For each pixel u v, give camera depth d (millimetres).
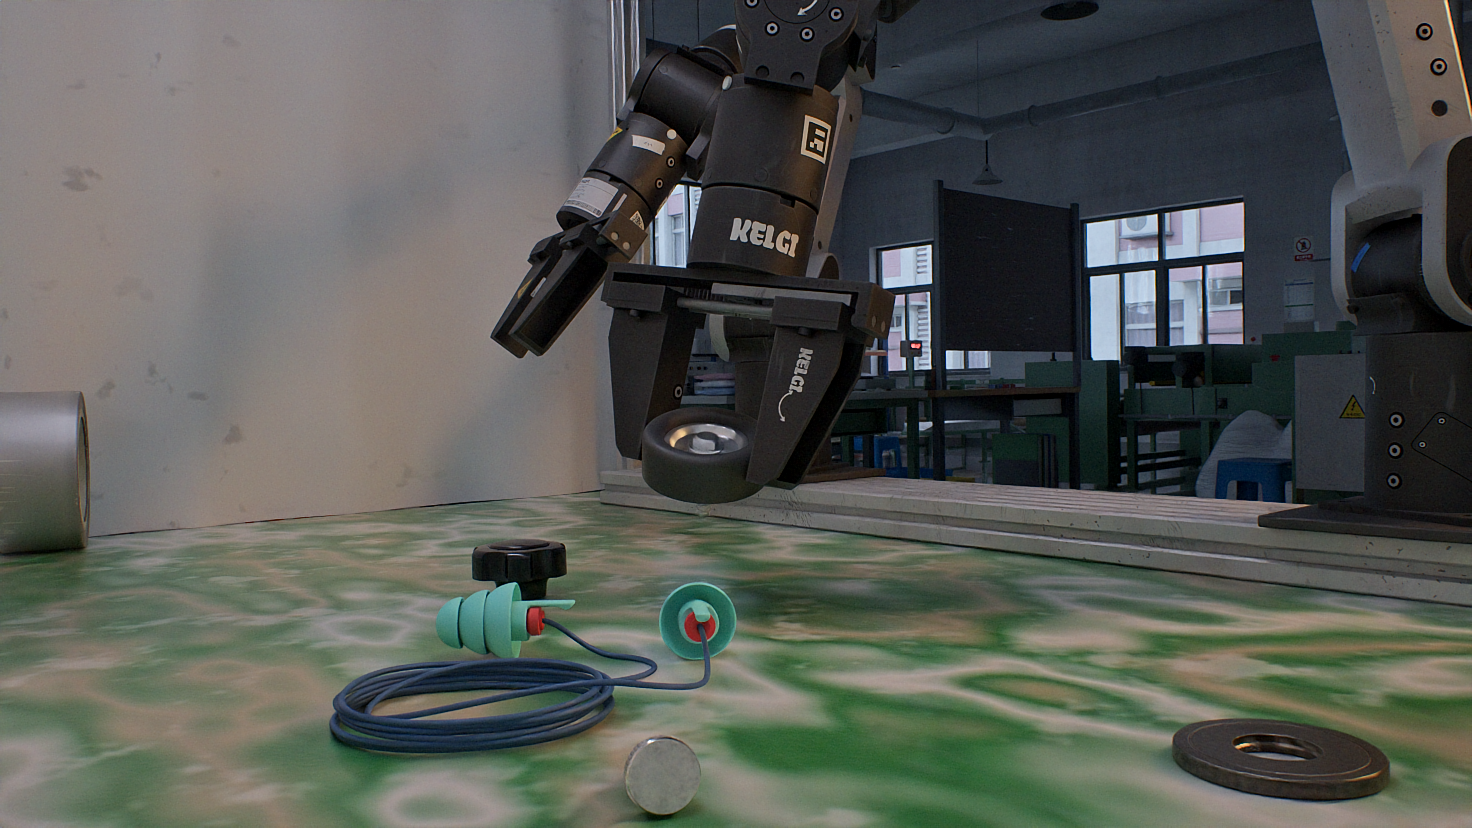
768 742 337
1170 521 617
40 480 746
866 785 299
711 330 934
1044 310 5631
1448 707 358
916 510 755
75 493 757
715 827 273
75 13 864
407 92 1045
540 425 1131
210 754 336
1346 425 4079
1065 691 386
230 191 941
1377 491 560
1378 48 536
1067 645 452
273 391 968
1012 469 5895
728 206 512
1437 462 534
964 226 5197
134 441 897
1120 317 12867
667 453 502
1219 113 11782
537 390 1129
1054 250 5690
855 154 13492
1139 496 737
